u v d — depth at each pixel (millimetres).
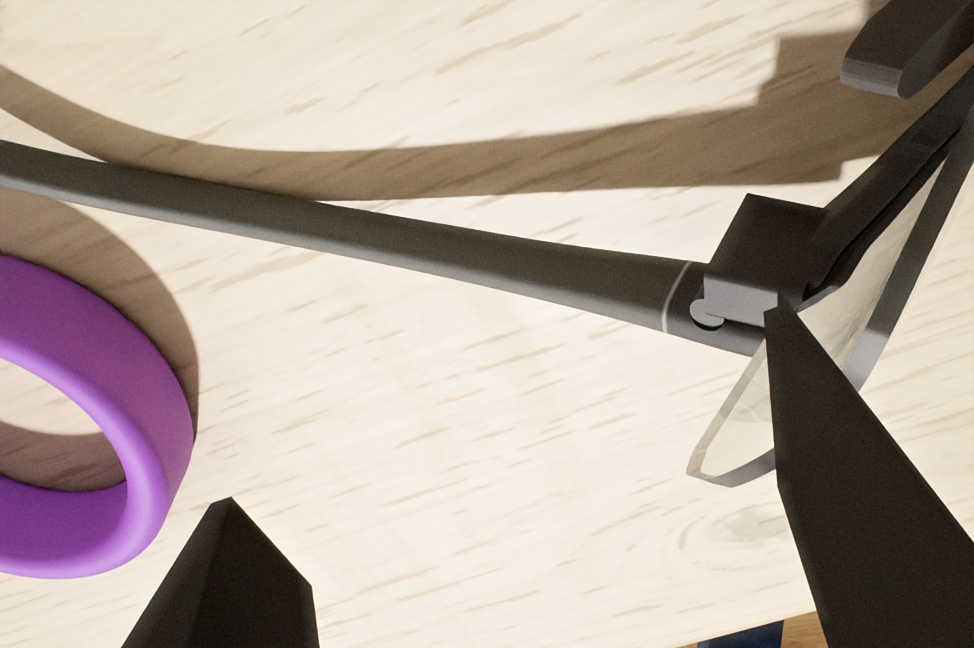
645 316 229
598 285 232
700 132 231
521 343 263
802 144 229
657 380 262
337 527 299
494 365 267
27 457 305
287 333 272
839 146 228
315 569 308
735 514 277
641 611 297
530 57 229
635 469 275
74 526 299
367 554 302
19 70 249
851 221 219
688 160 235
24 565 298
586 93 231
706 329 226
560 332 260
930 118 215
